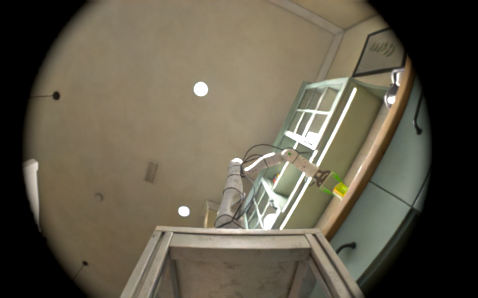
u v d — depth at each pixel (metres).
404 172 0.401
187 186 2.395
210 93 2.093
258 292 0.403
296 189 1.176
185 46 1.957
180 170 2.335
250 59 2.001
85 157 2.278
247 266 0.378
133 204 2.462
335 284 0.237
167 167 2.323
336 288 0.230
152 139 2.226
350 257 0.460
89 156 2.275
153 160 2.297
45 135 2.190
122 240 2.631
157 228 0.357
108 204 2.463
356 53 1.515
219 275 0.385
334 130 1.069
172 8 1.844
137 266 0.262
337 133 1.082
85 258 2.759
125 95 2.084
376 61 1.207
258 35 1.934
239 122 2.183
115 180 2.366
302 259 0.328
